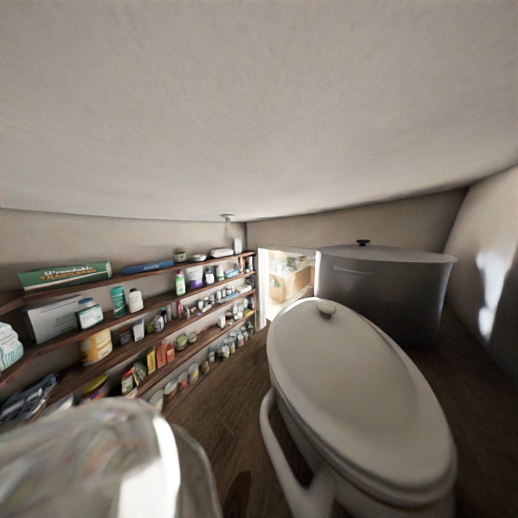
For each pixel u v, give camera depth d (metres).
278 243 1.442
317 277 0.484
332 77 0.125
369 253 0.356
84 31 0.110
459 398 0.275
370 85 0.138
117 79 0.128
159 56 0.112
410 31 0.115
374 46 0.116
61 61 0.127
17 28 0.117
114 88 0.135
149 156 0.223
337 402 0.148
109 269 0.963
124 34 0.106
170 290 1.305
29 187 0.437
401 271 0.313
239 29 0.099
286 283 3.520
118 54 0.115
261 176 0.299
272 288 3.821
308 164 0.256
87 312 0.877
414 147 0.250
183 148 0.199
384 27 0.109
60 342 0.832
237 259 1.844
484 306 0.381
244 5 0.093
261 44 0.104
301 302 0.279
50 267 0.857
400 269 0.312
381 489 0.127
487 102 0.194
